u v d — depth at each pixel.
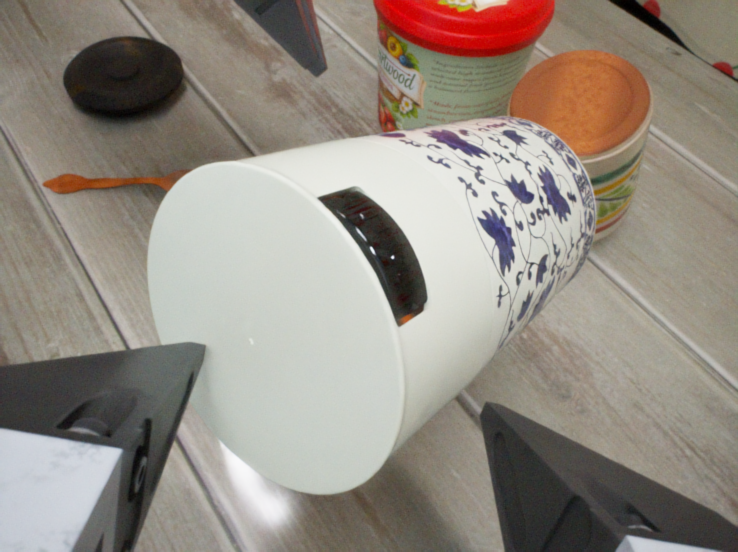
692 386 0.328
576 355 0.334
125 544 0.090
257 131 0.422
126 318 0.330
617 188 0.319
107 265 0.350
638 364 0.334
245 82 0.452
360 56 0.479
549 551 0.106
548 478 0.110
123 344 0.321
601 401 0.319
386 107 0.403
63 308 0.331
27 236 0.358
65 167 0.392
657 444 0.307
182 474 0.284
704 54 0.503
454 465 0.295
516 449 0.126
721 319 0.354
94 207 0.374
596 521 0.093
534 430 0.134
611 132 0.288
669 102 0.470
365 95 0.452
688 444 0.308
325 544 0.270
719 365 0.336
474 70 0.344
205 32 0.485
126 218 0.370
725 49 0.488
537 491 0.113
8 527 0.061
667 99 0.472
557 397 0.319
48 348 0.317
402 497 0.284
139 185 0.387
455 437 0.303
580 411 0.315
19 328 0.323
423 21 0.325
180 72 0.433
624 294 0.361
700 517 0.104
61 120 0.417
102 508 0.070
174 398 0.108
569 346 0.337
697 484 0.297
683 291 0.365
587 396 0.320
